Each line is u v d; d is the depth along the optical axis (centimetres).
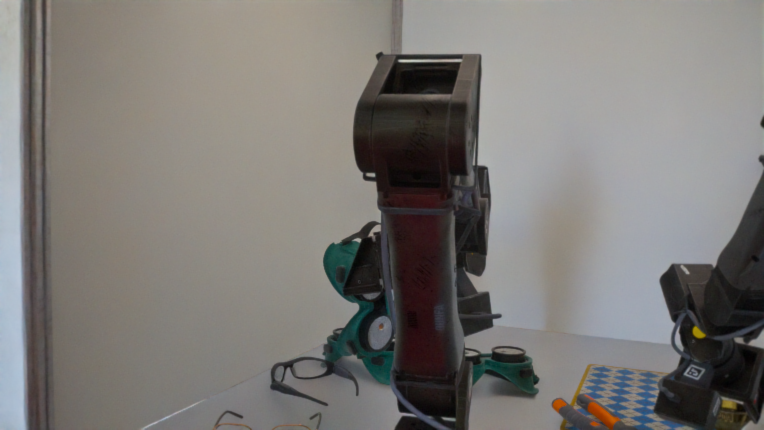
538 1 151.5
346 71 142.2
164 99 91.9
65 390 78.6
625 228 147.0
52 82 74.8
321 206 135.2
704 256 141.2
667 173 143.1
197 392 101.7
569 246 151.9
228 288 107.8
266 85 114.8
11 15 223.9
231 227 107.7
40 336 72.7
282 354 124.2
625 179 146.5
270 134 116.7
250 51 109.9
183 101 95.5
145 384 91.2
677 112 141.7
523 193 155.2
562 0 149.5
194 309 100.2
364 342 96.0
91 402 82.4
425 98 51.5
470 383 65.8
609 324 149.4
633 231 146.4
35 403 73.9
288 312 125.4
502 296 158.4
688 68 140.4
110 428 85.5
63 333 78.0
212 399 103.5
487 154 158.0
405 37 164.1
